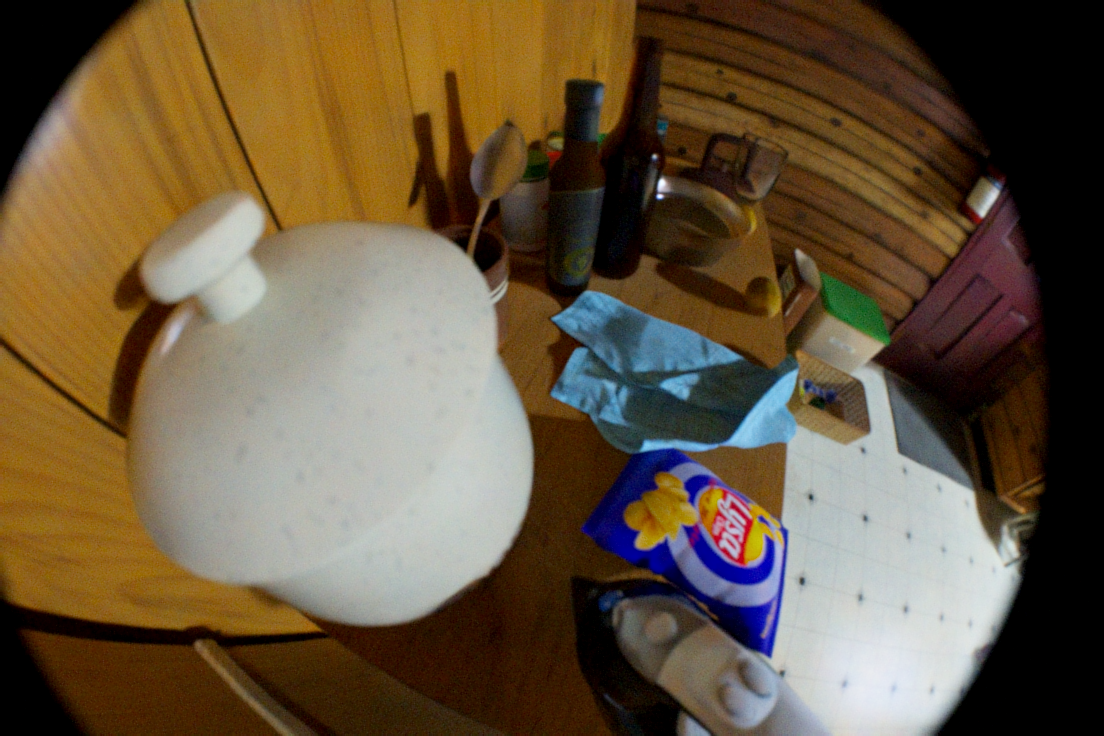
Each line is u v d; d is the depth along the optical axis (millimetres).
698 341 330
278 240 107
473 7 256
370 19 176
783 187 1077
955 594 676
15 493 74
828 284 1162
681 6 700
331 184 241
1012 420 747
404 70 243
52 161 57
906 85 447
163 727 93
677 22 761
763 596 170
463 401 91
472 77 325
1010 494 678
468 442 107
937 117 437
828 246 1143
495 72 358
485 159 294
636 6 772
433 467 83
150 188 116
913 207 752
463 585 141
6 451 69
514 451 146
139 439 72
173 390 73
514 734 181
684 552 189
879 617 752
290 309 84
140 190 111
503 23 312
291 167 200
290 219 222
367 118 237
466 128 367
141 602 164
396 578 107
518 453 152
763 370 318
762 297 345
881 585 815
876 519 957
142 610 164
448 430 87
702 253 393
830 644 753
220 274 66
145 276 56
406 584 113
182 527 67
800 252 1204
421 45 236
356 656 423
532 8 340
